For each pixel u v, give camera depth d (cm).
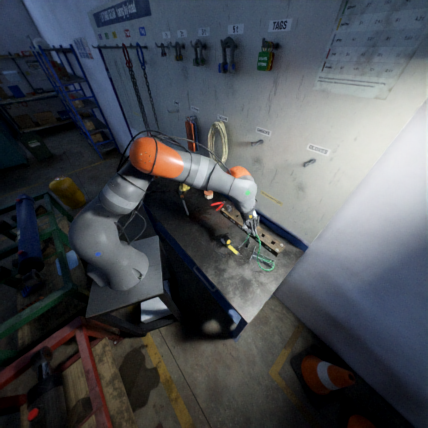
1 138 302.5
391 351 90.0
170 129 143.9
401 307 74.2
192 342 137.4
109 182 60.3
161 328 144.6
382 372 102.7
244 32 63.2
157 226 185.0
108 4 121.4
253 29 60.5
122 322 105.3
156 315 130.2
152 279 90.9
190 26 79.4
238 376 122.8
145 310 132.8
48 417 65.8
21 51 393.1
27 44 411.0
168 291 142.5
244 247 104.0
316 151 64.8
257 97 71.9
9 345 139.0
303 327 142.6
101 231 63.2
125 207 62.4
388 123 47.1
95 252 62.0
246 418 109.1
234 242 106.7
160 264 97.1
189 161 59.7
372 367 107.2
